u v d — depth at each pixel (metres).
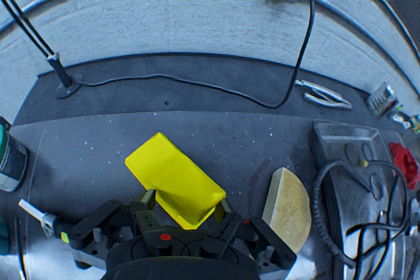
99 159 0.217
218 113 0.275
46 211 0.167
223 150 0.244
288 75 0.366
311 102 0.323
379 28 0.181
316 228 0.157
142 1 0.220
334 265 0.163
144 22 0.264
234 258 0.075
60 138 0.224
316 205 0.168
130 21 0.255
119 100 0.274
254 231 0.118
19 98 0.337
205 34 0.308
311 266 0.171
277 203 0.184
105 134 0.237
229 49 0.347
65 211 0.175
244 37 0.315
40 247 0.139
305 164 0.248
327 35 0.272
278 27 0.281
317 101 0.314
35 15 0.146
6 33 0.127
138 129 0.246
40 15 0.155
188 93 0.294
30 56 0.232
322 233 0.149
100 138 0.233
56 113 0.249
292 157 0.251
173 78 0.304
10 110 0.365
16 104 0.354
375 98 0.342
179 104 0.280
